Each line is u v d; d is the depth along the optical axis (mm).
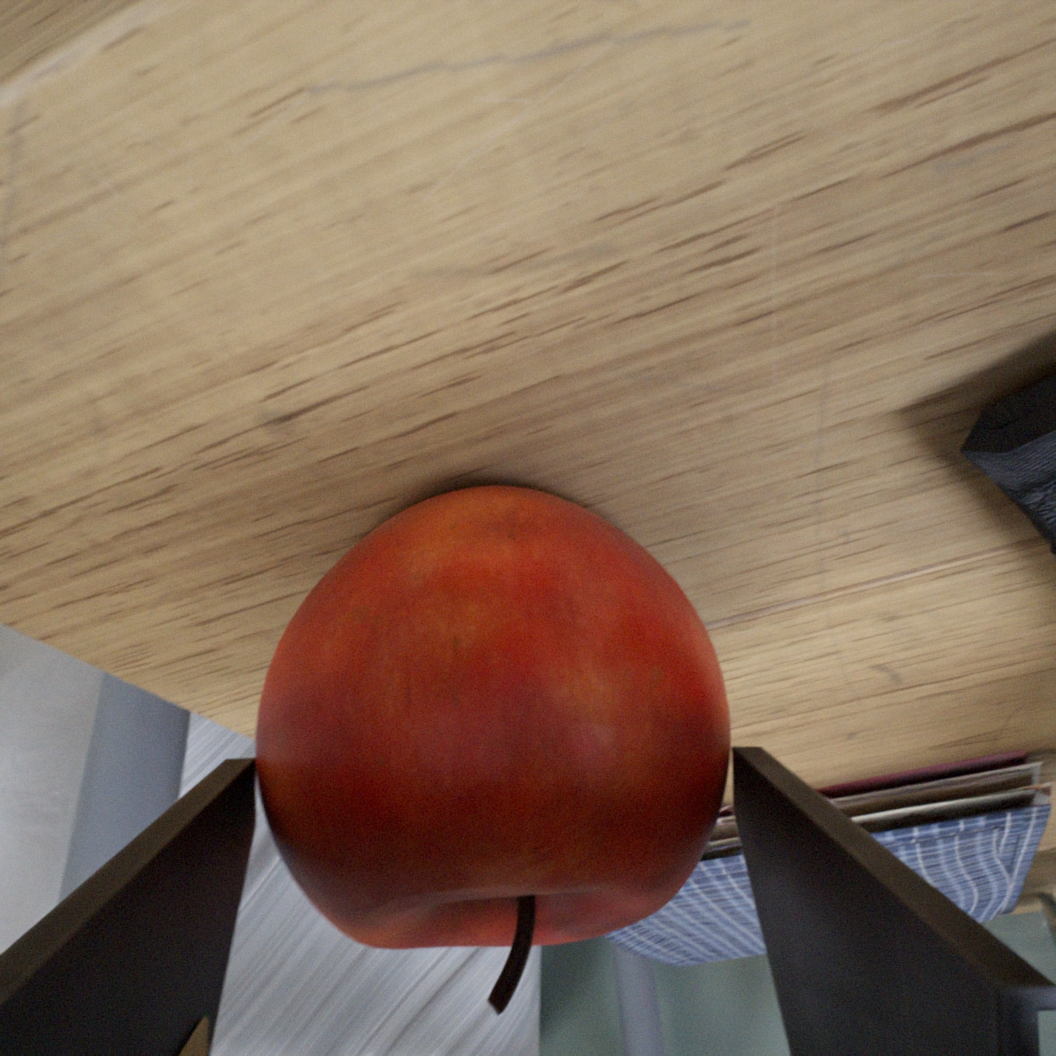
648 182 98
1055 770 294
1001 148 97
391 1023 439
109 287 104
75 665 299
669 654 119
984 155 98
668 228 103
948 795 281
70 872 214
